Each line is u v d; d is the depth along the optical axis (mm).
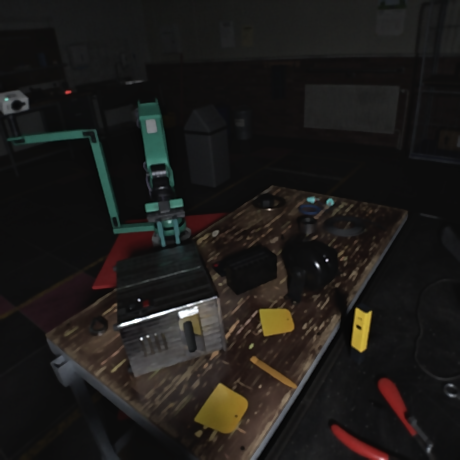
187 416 724
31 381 1800
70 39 5639
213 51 6037
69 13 5516
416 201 3299
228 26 5669
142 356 797
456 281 1011
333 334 922
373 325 919
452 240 1155
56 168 5101
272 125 5770
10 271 2752
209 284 829
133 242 1567
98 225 3357
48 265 2791
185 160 5018
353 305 1033
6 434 1546
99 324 986
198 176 4023
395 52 4425
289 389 762
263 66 5440
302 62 5053
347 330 911
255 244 1299
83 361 872
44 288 2521
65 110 5205
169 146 5762
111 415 1606
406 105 4423
